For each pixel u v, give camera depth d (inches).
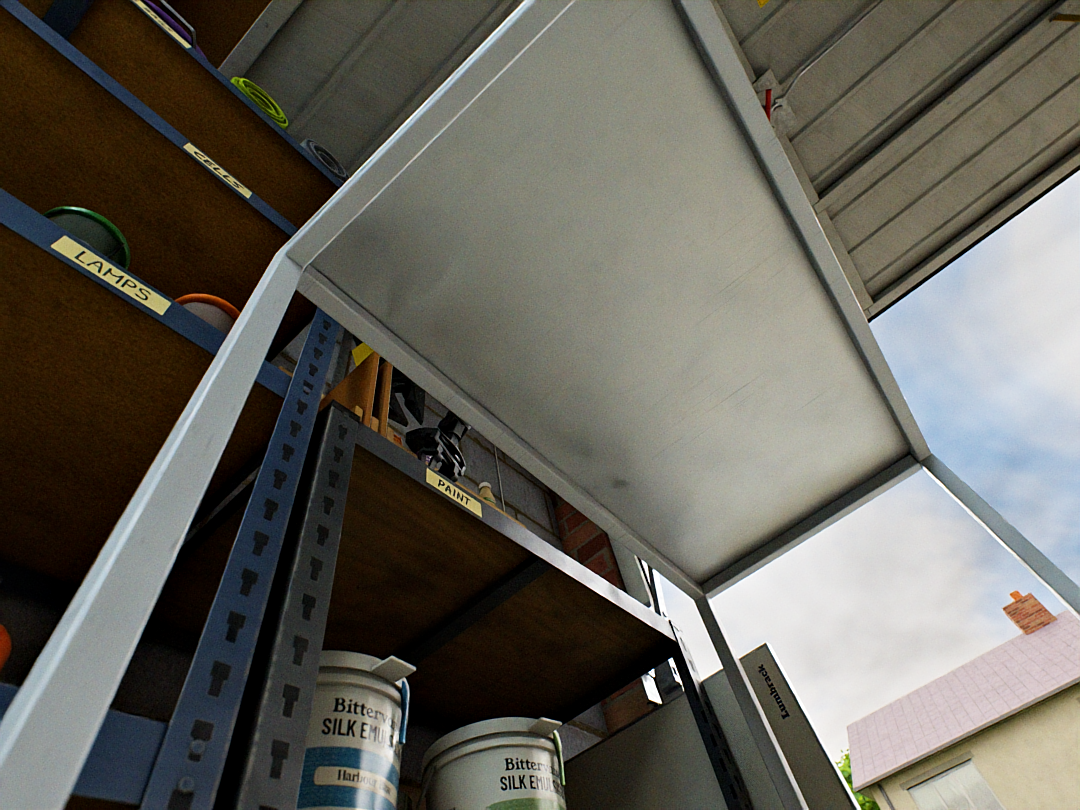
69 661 8.44
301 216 47.97
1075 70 74.66
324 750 17.67
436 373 26.09
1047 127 78.55
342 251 22.69
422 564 32.89
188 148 30.88
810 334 29.56
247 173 45.40
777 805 33.56
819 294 28.23
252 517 18.72
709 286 26.78
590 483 32.71
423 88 61.60
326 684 19.19
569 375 28.16
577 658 41.73
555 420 29.60
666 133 22.46
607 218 23.97
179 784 12.59
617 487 33.32
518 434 29.67
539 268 24.67
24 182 31.02
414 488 29.51
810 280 27.66
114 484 26.40
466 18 59.07
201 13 65.89
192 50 40.08
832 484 36.93
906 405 32.65
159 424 25.10
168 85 41.25
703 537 37.54
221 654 15.14
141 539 10.42
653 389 29.66
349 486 28.62
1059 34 71.59
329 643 35.36
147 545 10.44
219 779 13.29
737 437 32.84
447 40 59.84
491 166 21.93
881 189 79.14
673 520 35.97
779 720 35.71
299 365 26.13
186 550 28.61
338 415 26.05
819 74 68.87
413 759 39.06
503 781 23.06
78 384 23.38
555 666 41.78
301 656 16.92
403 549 31.90
